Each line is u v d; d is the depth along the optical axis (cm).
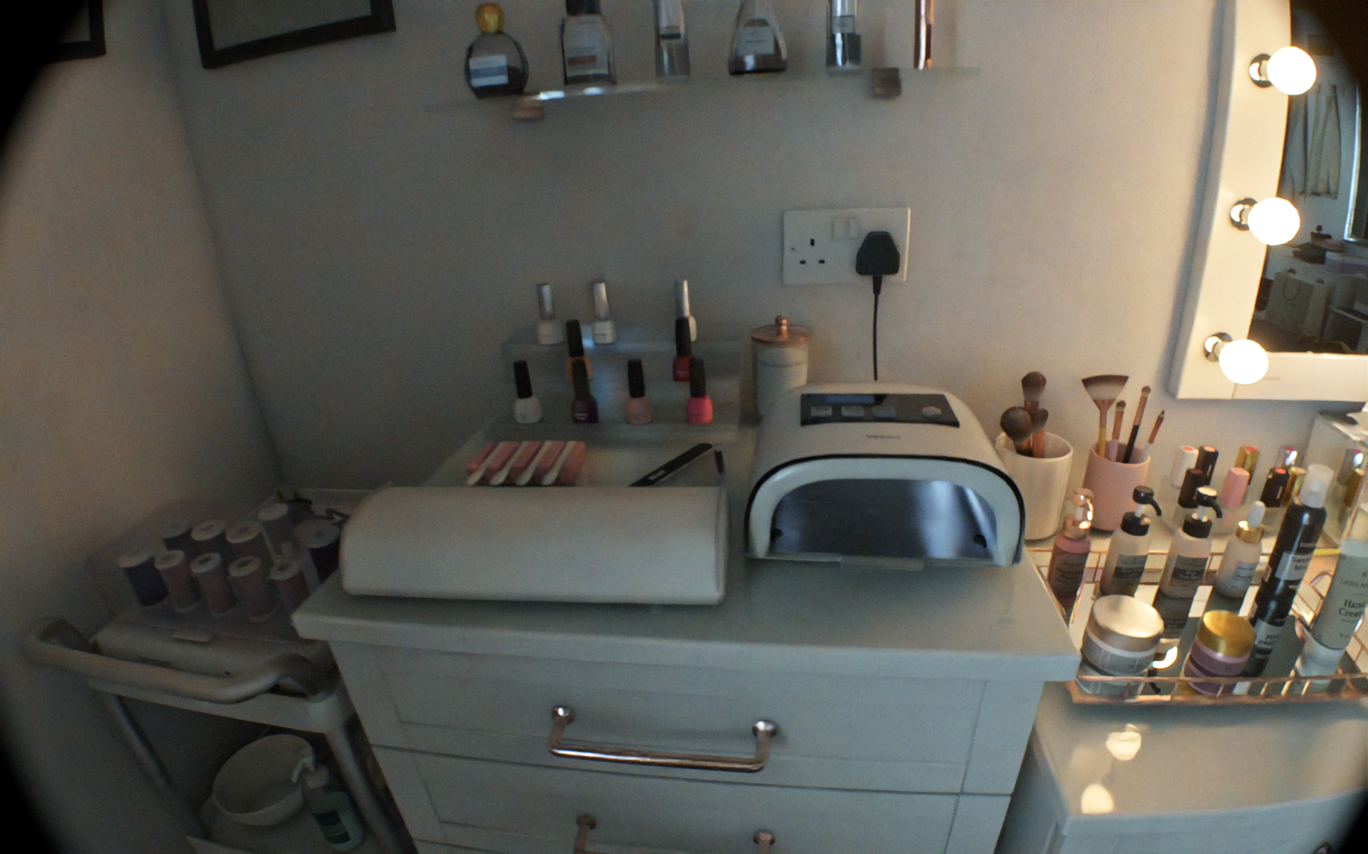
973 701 45.6
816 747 49.9
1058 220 71.8
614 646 45.9
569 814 57.8
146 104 73.3
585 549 47.1
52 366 63.9
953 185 71.9
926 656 42.7
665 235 78.7
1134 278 73.1
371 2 69.3
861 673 44.0
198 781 82.8
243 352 93.4
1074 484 85.0
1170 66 63.1
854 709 47.7
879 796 51.0
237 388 92.5
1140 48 62.9
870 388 58.4
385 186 80.5
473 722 54.1
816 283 77.9
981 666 42.5
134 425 75.3
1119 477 73.6
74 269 65.9
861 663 43.6
